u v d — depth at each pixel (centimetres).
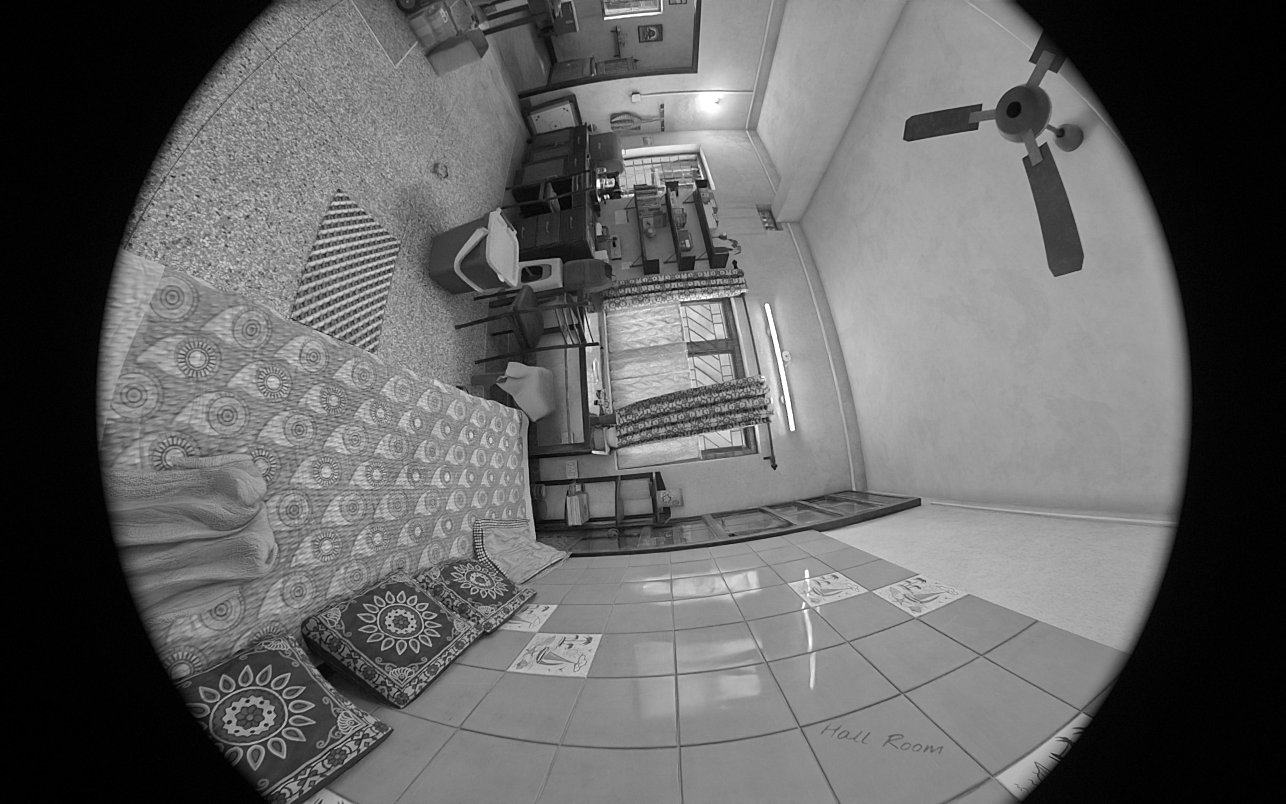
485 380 180.6
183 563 18.2
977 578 57.7
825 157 199.4
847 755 24.8
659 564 132.0
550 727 38.2
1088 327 56.7
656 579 113.3
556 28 285.7
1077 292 58.6
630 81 251.1
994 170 78.5
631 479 241.2
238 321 33.0
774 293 268.6
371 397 70.2
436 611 63.4
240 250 46.0
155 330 18.4
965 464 128.2
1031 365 85.1
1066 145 42.5
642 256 257.3
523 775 27.4
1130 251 35.4
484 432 131.6
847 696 36.1
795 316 263.1
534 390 180.0
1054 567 43.5
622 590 104.5
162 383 19.9
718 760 29.7
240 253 46.2
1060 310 67.4
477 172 184.7
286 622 33.9
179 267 30.3
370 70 74.3
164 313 19.6
